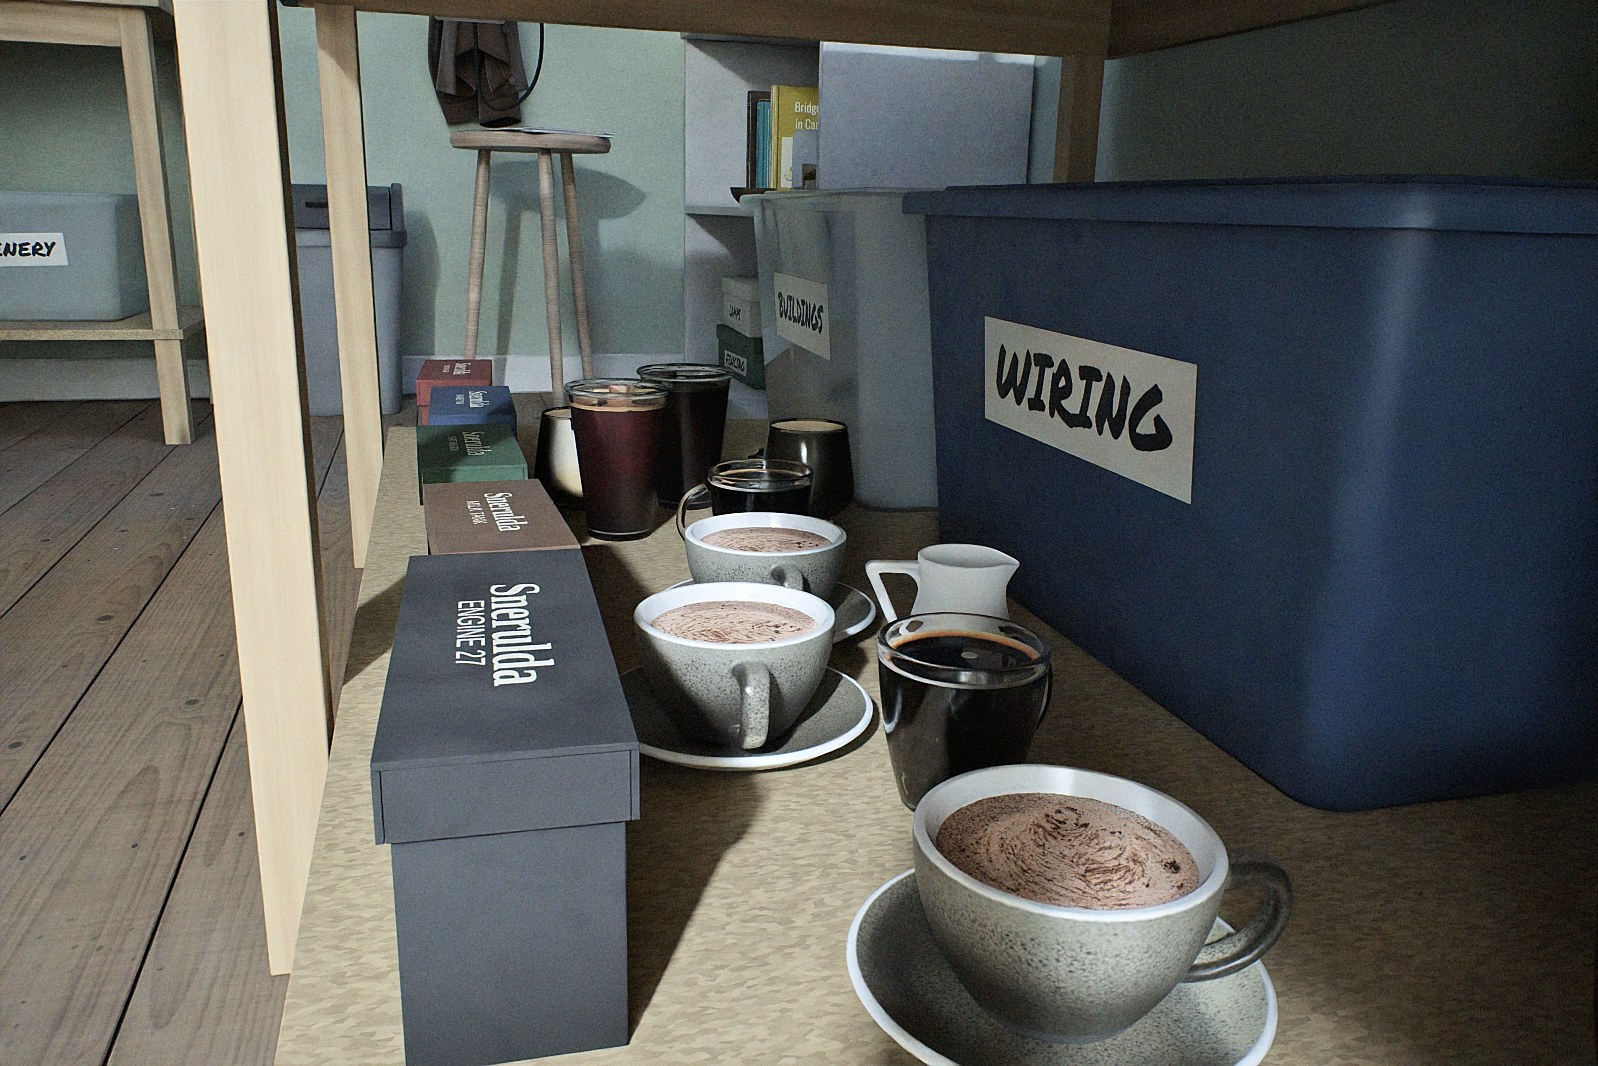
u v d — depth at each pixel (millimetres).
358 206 1457
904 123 1922
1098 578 782
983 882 416
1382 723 587
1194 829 443
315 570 694
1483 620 582
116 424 2491
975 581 710
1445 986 470
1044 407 827
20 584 1468
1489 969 482
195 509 1837
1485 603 578
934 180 1960
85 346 2745
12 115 2594
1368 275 518
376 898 511
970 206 867
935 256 985
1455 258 509
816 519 861
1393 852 569
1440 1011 455
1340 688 579
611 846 404
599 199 2974
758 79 2893
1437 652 581
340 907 504
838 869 543
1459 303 517
